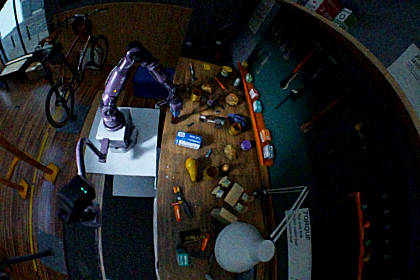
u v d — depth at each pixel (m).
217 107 1.121
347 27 0.267
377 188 0.280
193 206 0.739
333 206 0.452
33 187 0.732
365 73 0.338
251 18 1.312
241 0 1.279
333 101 0.475
